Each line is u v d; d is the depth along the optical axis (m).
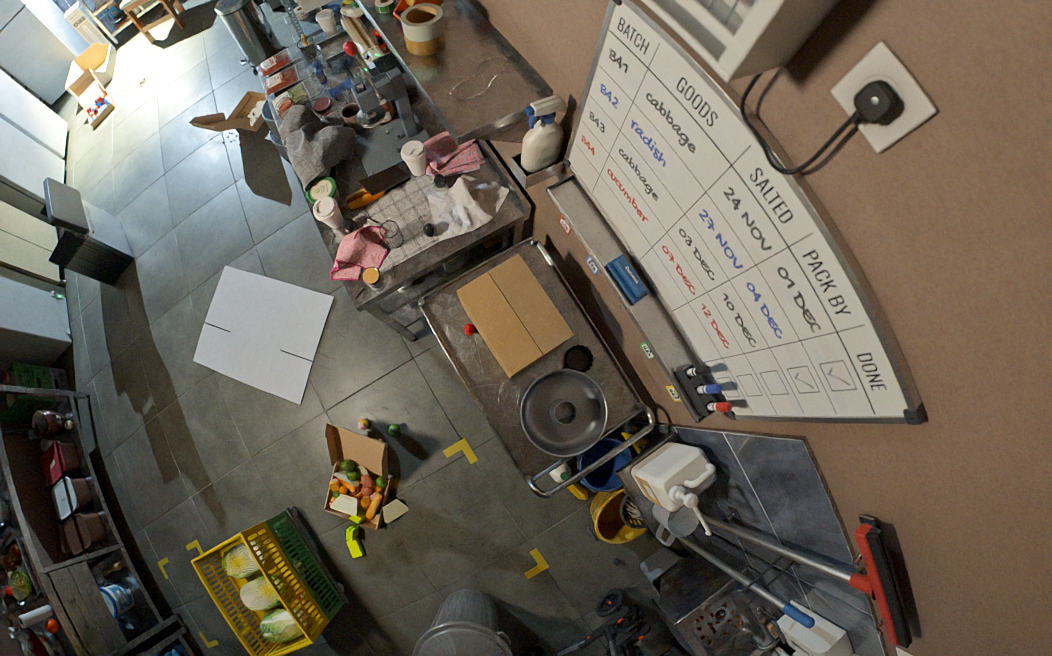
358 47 1.383
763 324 0.595
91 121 2.107
